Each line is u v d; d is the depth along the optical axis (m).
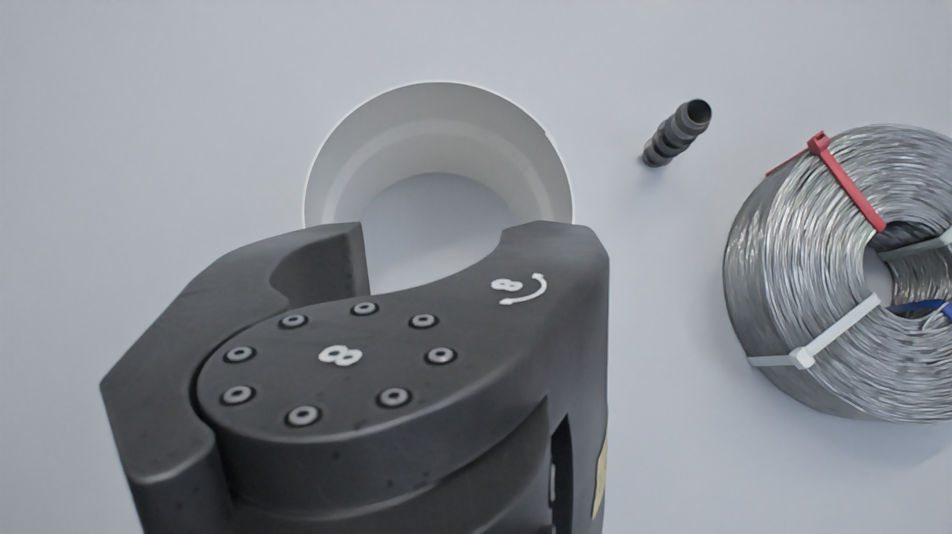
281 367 0.105
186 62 0.338
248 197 0.330
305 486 0.090
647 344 0.331
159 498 0.083
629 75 0.352
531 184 0.280
